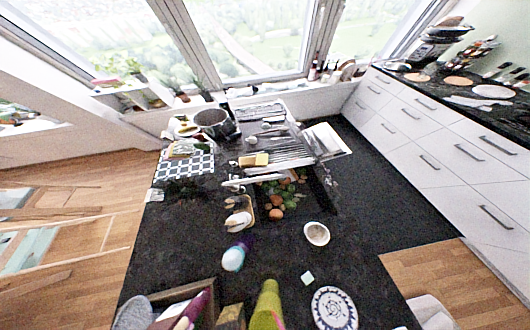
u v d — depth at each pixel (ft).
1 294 2.818
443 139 3.238
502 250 2.867
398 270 3.347
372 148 5.577
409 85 3.518
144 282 1.474
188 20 3.168
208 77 4.607
